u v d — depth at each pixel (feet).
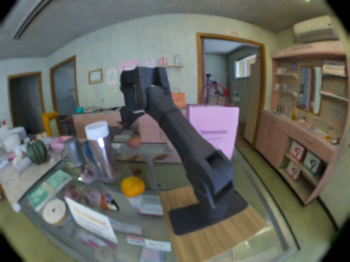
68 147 1.275
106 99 6.560
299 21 1.913
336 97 1.335
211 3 3.501
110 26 5.004
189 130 0.828
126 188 1.001
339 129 1.395
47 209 0.548
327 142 1.671
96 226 0.563
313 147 2.338
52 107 6.967
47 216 0.481
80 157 1.431
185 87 6.112
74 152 1.341
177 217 0.757
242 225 0.622
